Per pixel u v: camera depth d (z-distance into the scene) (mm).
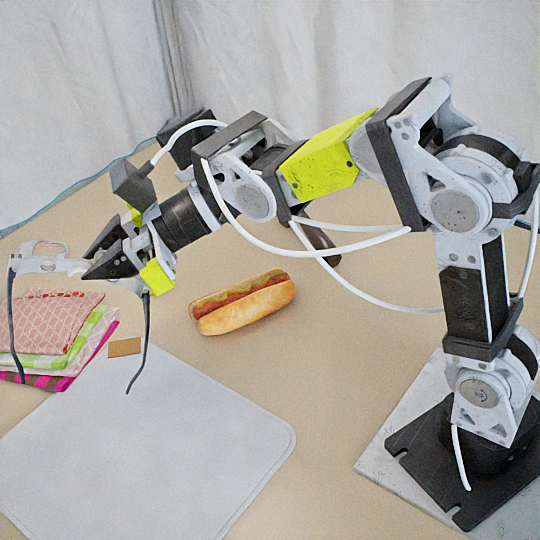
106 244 671
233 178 576
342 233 975
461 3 820
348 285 594
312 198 538
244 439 703
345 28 943
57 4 979
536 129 857
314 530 617
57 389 768
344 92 1016
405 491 631
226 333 833
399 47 918
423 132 495
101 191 1125
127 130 1185
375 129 445
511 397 555
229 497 650
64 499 662
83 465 692
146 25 1141
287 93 1101
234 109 1208
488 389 547
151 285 595
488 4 803
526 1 770
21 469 694
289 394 748
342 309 849
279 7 1001
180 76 1200
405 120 431
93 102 1108
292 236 979
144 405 750
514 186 440
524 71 825
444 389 723
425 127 491
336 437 697
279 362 787
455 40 856
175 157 620
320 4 956
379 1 896
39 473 688
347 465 669
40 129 1041
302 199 546
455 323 534
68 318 854
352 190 1062
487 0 800
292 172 532
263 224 1009
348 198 1045
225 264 941
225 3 1066
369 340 803
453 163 442
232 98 1193
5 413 759
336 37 962
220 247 973
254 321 845
